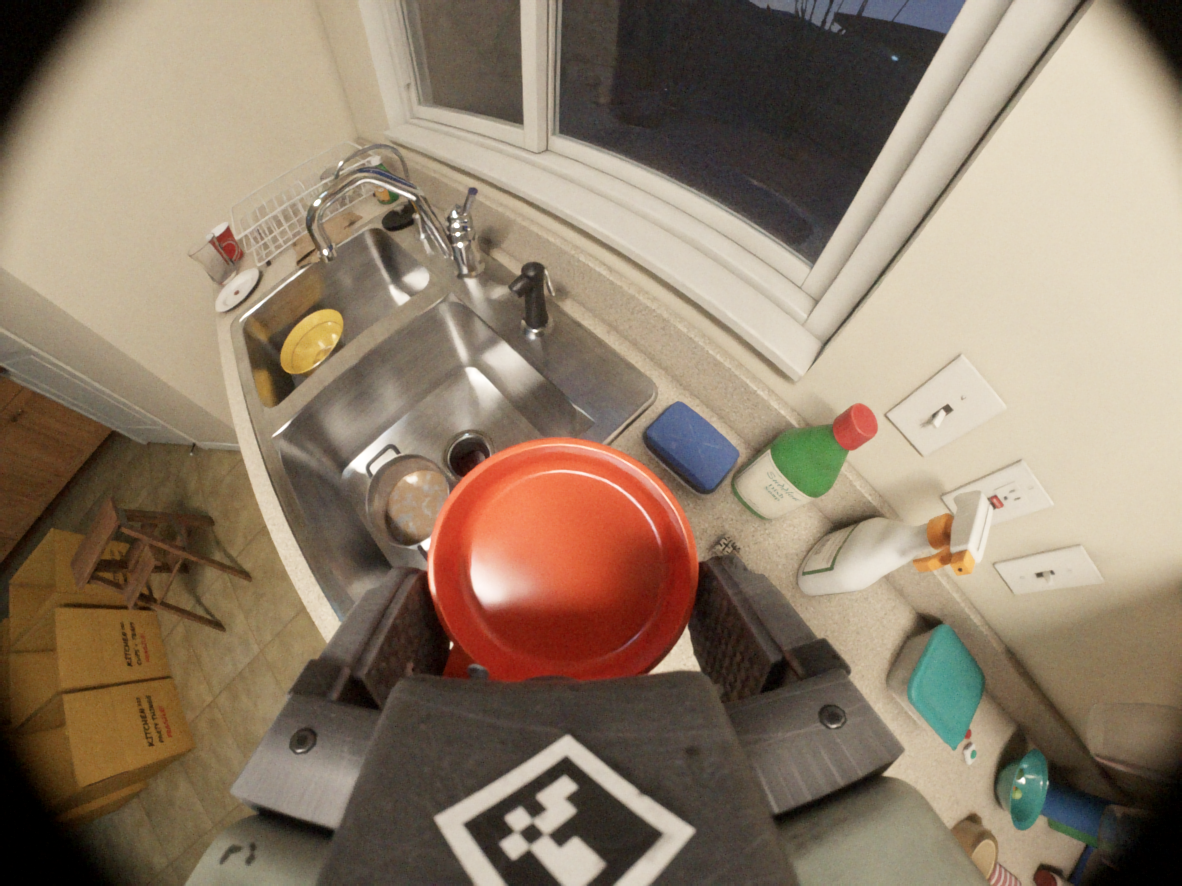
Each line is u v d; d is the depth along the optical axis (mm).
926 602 371
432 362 659
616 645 99
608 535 109
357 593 386
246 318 538
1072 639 186
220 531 1100
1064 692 207
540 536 108
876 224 234
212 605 946
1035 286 129
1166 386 73
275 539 375
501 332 545
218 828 499
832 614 402
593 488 113
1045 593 209
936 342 223
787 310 381
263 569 1078
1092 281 94
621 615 102
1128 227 64
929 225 172
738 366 434
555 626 100
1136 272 69
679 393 528
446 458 659
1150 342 75
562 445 99
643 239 414
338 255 656
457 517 99
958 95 112
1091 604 159
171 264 540
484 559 104
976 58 97
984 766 264
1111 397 109
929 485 305
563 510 110
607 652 98
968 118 118
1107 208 69
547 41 321
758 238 380
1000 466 218
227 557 1058
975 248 153
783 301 377
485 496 108
